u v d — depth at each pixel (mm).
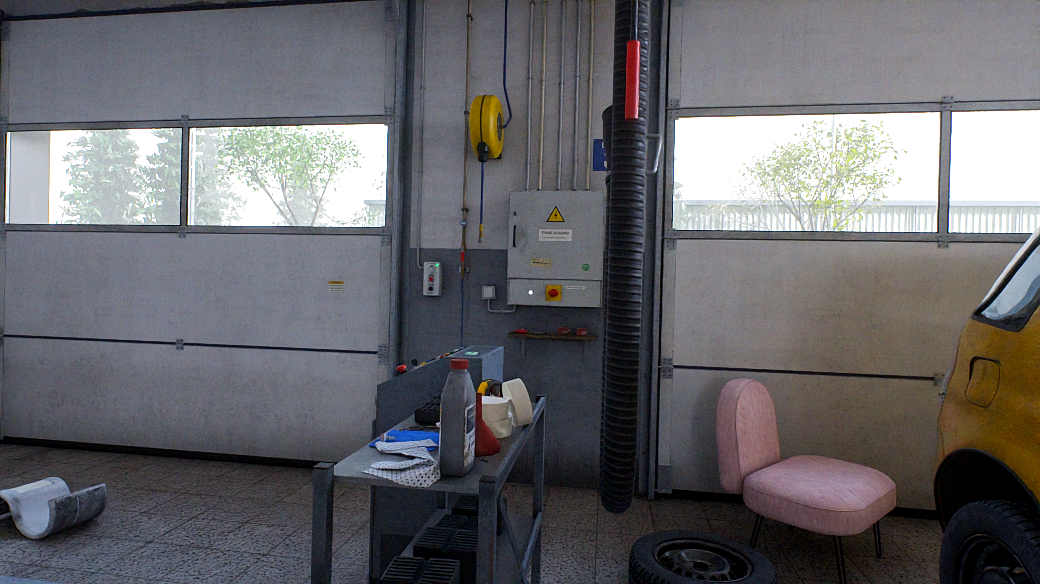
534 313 3696
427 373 2129
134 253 4095
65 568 2490
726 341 3449
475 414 1230
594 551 2780
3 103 4268
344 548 2744
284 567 2548
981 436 1623
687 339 3486
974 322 1771
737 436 2854
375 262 3805
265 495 3393
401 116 3763
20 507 2833
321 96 3863
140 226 4087
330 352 3860
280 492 3448
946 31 3255
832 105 3353
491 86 3737
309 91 3877
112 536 2808
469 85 3761
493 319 3739
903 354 3294
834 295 3352
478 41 3751
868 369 3324
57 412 4200
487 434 1329
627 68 1208
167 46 4049
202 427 4011
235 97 3965
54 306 4202
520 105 3707
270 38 3922
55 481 3036
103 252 4135
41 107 4216
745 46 3428
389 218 3788
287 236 3905
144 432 4085
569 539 2906
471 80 3759
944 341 3260
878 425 3316
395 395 2149
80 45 4162
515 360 3716
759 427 2975
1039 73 3180
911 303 3287
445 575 1286
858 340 3332
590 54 3614
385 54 3789
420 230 3817
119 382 4117
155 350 4069
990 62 3219
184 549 2693
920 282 3279
